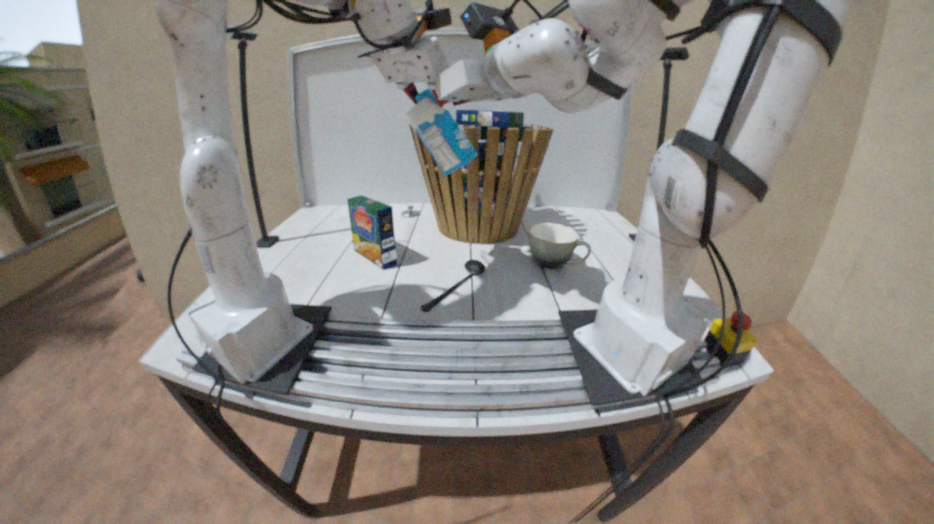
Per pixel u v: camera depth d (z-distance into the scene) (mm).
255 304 317
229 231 271
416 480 924
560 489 880
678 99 957
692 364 334
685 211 182
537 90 309
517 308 521
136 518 448
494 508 829
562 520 765
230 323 285
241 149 1051
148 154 995
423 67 389
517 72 288
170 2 128
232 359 277
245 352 289
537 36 247
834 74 720
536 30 248
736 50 113
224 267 277
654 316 308
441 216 739
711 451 881
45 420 539
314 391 311
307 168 946
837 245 1117
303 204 987
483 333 421
